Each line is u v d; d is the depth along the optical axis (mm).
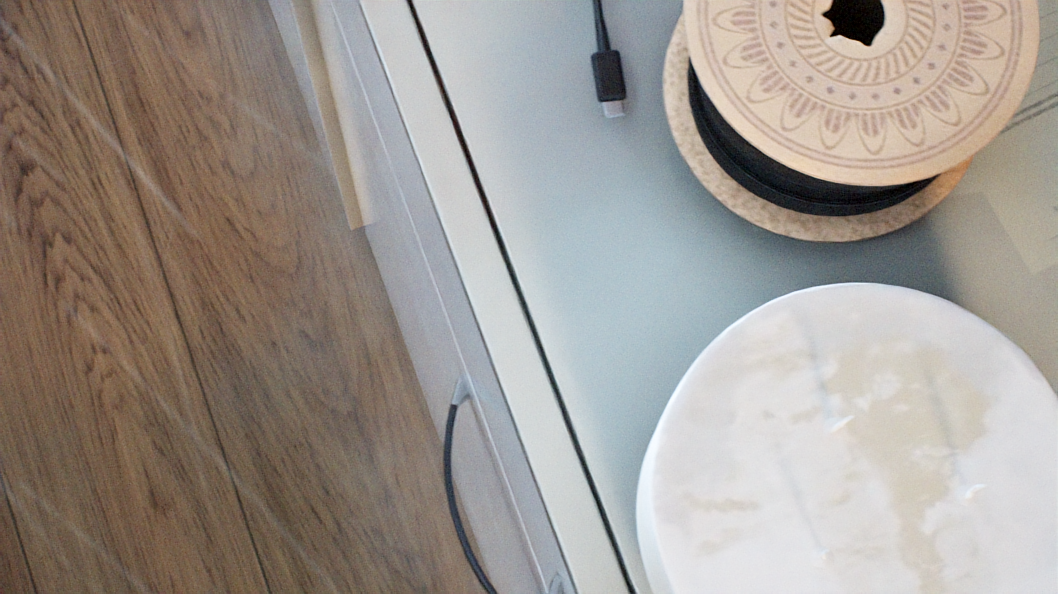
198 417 1725
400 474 1715
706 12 681
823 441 654
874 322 664
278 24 1715
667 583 650
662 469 650
